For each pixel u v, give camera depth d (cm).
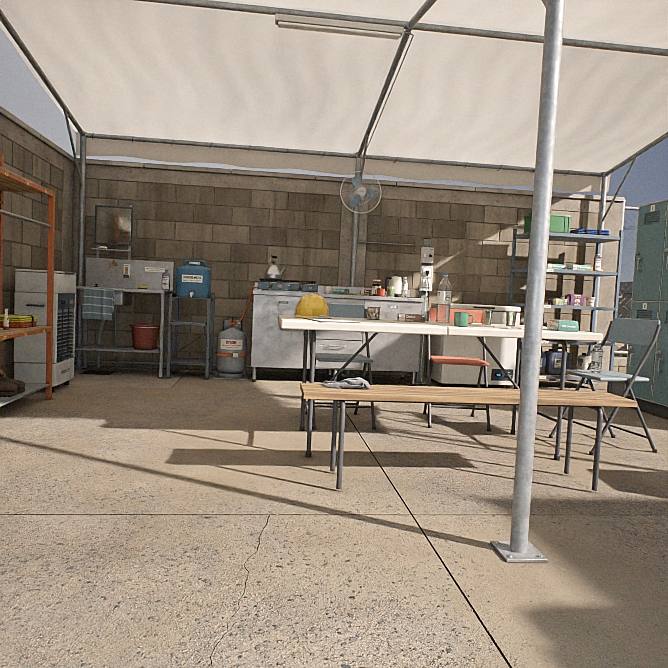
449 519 233.0
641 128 552.7
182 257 621.2
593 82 469.7
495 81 473.2
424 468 301.9
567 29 391.7
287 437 353.4
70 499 235.4
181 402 446.6
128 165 606.2
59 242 569.1
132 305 618.4
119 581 172.0
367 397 258.2
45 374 458.3
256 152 617.2
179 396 471.0
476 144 587.4
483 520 233.6
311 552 197.3
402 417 429.2
